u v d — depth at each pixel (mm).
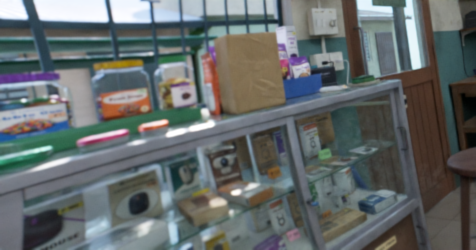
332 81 1272
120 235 564
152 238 557
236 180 892
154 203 696
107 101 721
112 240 553
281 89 875
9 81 636
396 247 1165
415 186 1286
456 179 2567
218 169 851
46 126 653
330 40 1657
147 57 2601
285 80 1032
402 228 1215
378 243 1088
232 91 741
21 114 636
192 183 791
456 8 2901
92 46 2062
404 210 1204
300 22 1500
